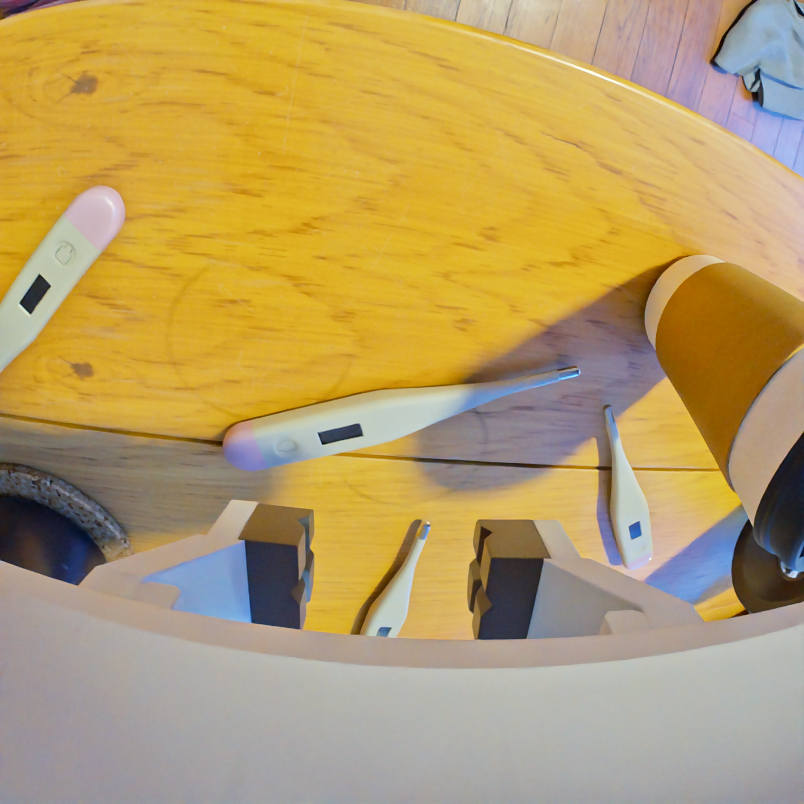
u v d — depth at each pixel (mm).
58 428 177
